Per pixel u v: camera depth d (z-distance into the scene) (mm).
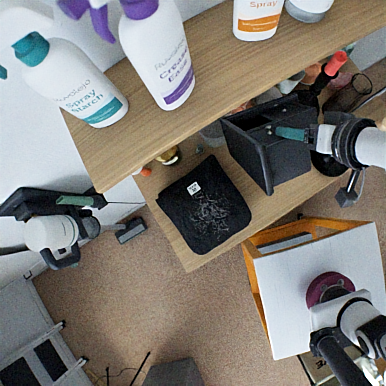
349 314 478
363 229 679
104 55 329
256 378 1453
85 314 1659
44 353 1358
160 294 1585
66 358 1588
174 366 1459
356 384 319
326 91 713
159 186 778
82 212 828
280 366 1435
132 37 179
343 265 683
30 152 430
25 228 558
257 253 801
